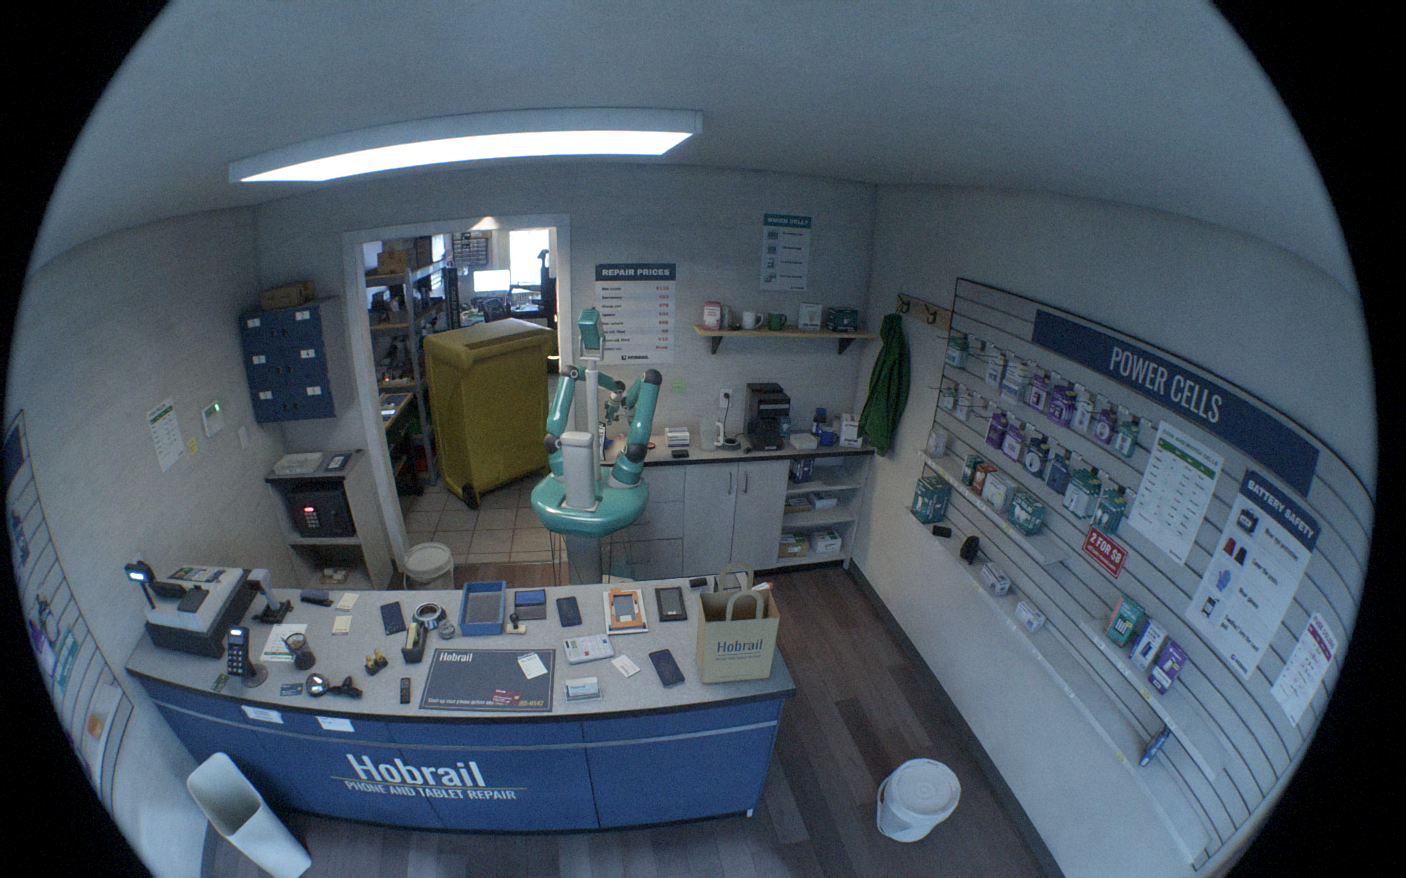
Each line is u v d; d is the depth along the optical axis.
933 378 2.584
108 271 1.092
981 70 0.546
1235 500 0.977
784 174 2.789
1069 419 1.685
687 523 3.198
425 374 4.281
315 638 1.546
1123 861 1.080
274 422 2.706
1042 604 1.822
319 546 3.149
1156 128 0.487
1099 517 1.485
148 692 1.199
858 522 3.463
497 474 4.178
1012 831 1.733
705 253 2.904
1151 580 1.298
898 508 2.973
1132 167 0.792
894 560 3.020
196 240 1.739
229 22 0.237
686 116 1.135
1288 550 0.749
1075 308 1.625
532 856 1.728
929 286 2.539
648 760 1.638
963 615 2.365
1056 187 1.465
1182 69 0.260
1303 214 0.346
